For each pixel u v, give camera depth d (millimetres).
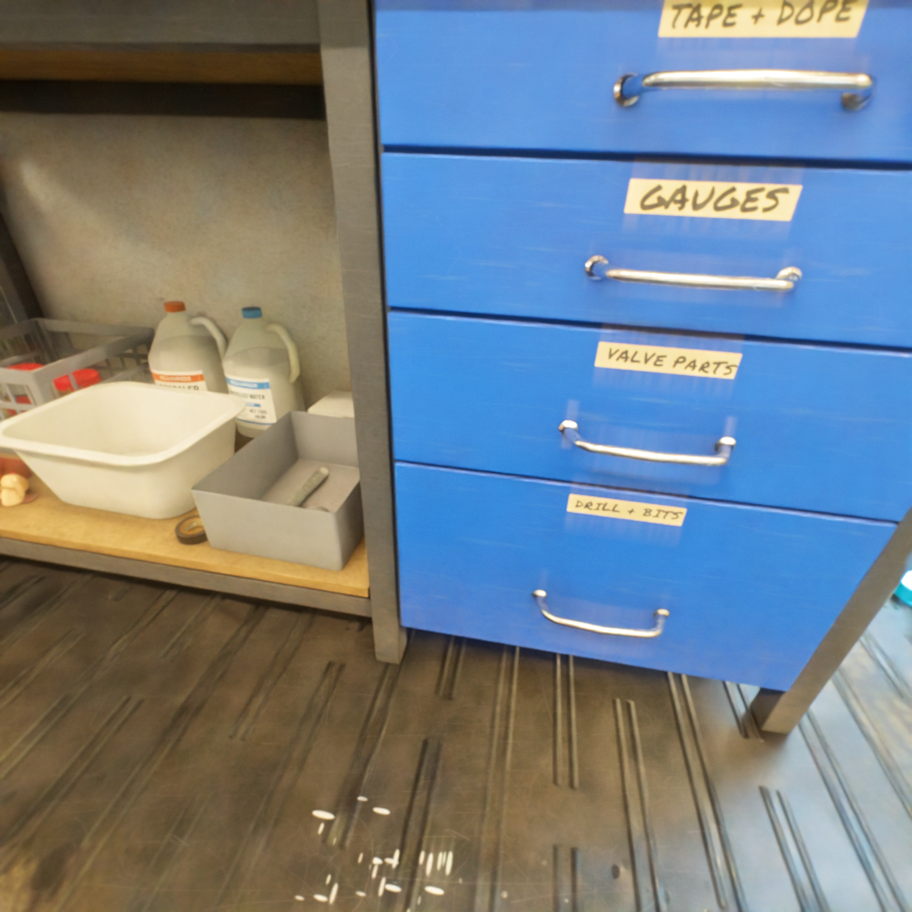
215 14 388
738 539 528
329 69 387
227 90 867
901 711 744
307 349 1178
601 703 737
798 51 323
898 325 395
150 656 777
